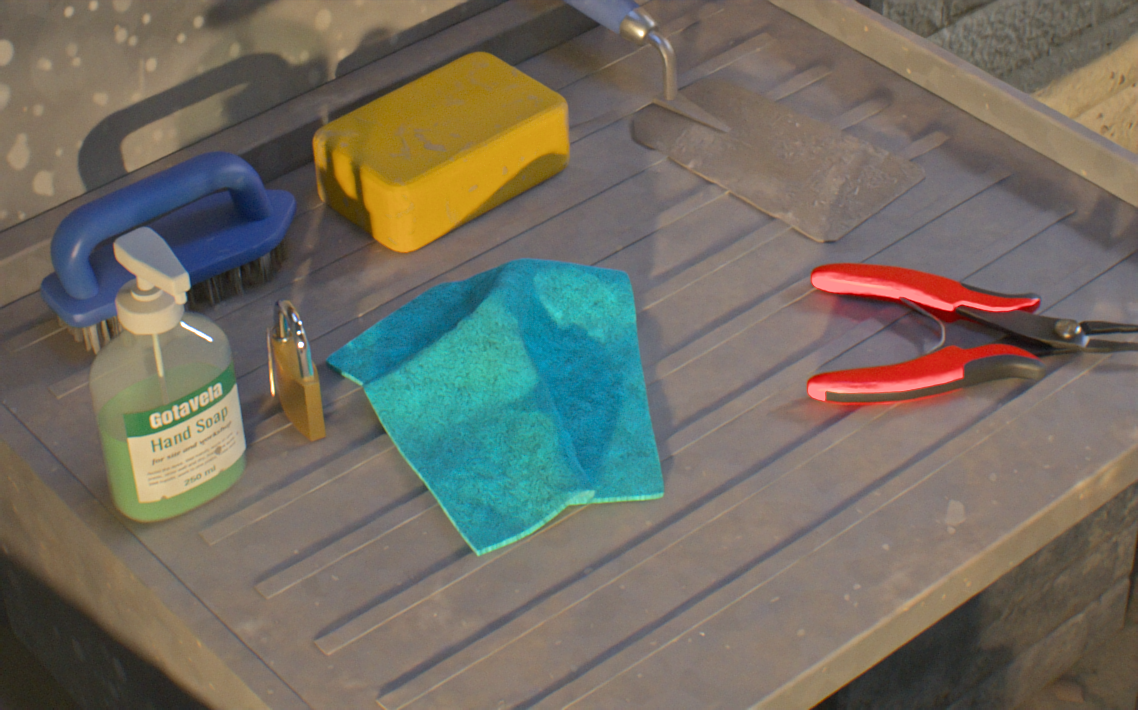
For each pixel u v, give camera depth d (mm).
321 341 1451
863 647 1239
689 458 1353
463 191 1522
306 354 1349
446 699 1211
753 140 1597
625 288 1461
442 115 1551
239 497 1341
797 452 1350
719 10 1729
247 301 1482
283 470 1358
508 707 1205
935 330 1433
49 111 1491
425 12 1656
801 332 1438
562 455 1335
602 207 1548
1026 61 1844
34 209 1513
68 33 1477
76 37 1482
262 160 1577
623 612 1257
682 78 1661
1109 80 1927
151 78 1531
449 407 1385
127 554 1306
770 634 1238
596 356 1423
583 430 1369
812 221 1523
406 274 1500
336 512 1328
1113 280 1462
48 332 1464
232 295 1490
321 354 1441
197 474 1321
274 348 1384
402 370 1395
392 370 1398
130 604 1319
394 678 1225
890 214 1528
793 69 1666
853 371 1383
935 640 2120
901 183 1551
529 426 1359
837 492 1324
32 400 1415
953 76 1611
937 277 1449
